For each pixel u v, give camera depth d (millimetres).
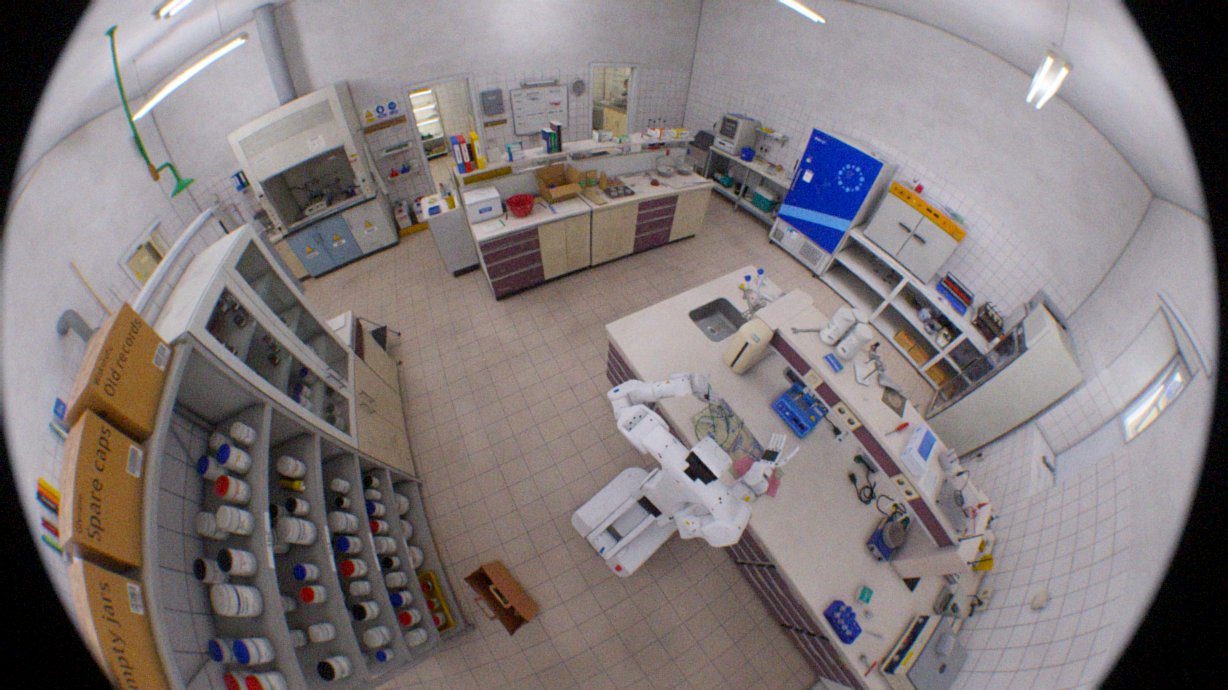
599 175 3355
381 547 1159
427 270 3572
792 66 3228
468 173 2473
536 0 2874
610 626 1456
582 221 2998
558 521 1910
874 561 985
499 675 1169
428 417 2341
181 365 408
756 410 1579
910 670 440
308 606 576
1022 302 1664
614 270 3665
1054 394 930
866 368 1240
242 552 408
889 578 906
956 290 2272
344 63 2267
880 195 2976
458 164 2376
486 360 2755
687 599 1572
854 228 3165
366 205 3224
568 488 2071
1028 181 1245
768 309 1466
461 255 3326
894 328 3185
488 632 1361
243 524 465
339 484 1115
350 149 2624
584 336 2993
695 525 941
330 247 3260
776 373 1742
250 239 880
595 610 1525
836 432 1462
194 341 483
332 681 404
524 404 2494
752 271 2386
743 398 1628
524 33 3198
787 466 1365
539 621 1453
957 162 1976
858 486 1261
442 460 2119
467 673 1143
